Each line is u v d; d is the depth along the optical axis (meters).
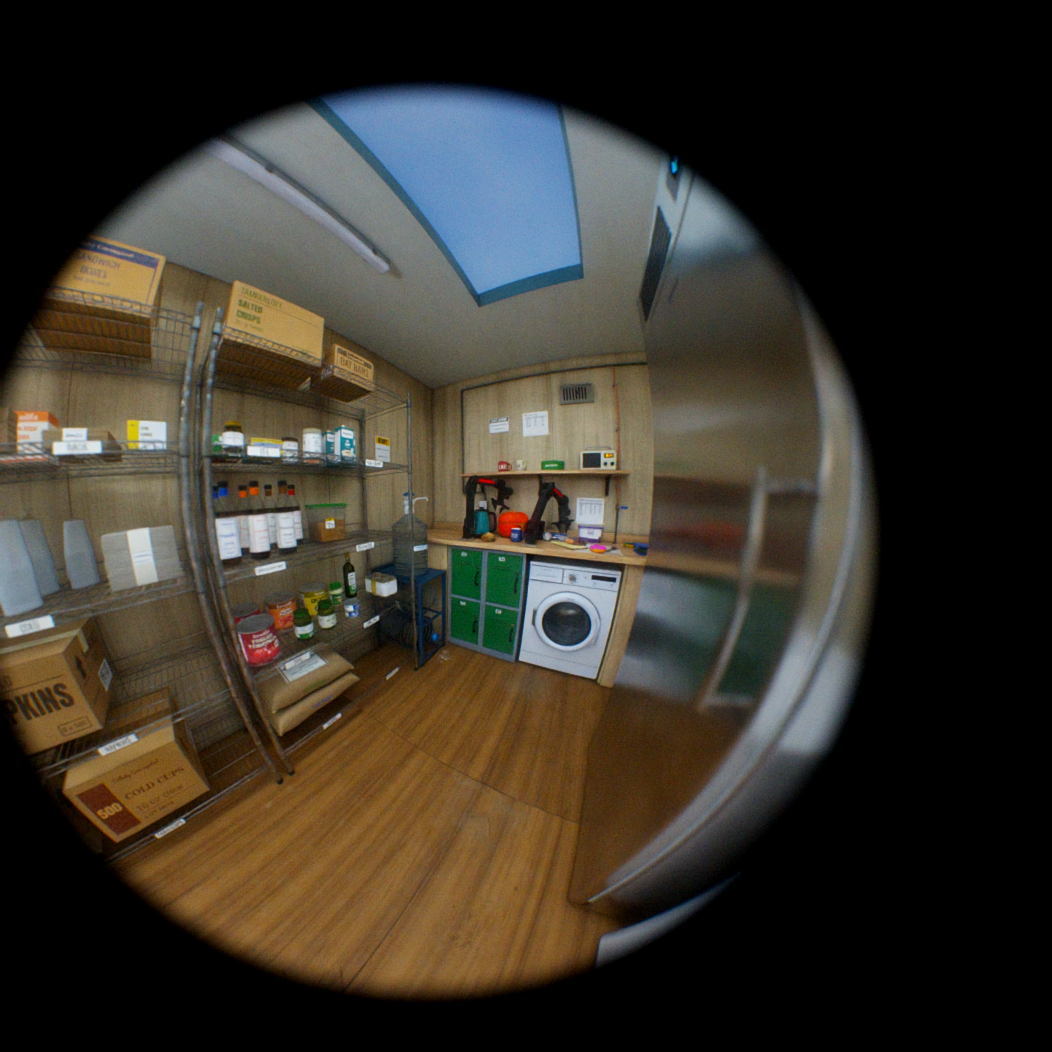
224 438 0.607
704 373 0.261
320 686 0.999
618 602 1.155
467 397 1.993
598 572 1.217
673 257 0.218
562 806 0.603
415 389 1.972
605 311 0.894
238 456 0.735
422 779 0.794
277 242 0.534
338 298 0.936
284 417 1.075
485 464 2.014
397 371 1.748
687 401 0.345
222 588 0.588
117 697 0.484
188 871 0.264
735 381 0.186
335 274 0.773
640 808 0.262
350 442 1.151
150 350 0.430
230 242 0.462
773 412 0.130
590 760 0.709
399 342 1.403
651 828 0.201
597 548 1.186
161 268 0.286
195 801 0.501
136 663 0.571
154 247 0.329
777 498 0.142
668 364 0.398
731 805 0.120
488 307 1.043
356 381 1.022
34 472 0.264
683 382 0.346
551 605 1.371
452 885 0.391
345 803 0.665
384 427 1.712
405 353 1.547
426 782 0.780
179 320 0.361
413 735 1.032
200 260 0.481
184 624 0.755
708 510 0.305
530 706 1.170
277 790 0.663
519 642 1.641
